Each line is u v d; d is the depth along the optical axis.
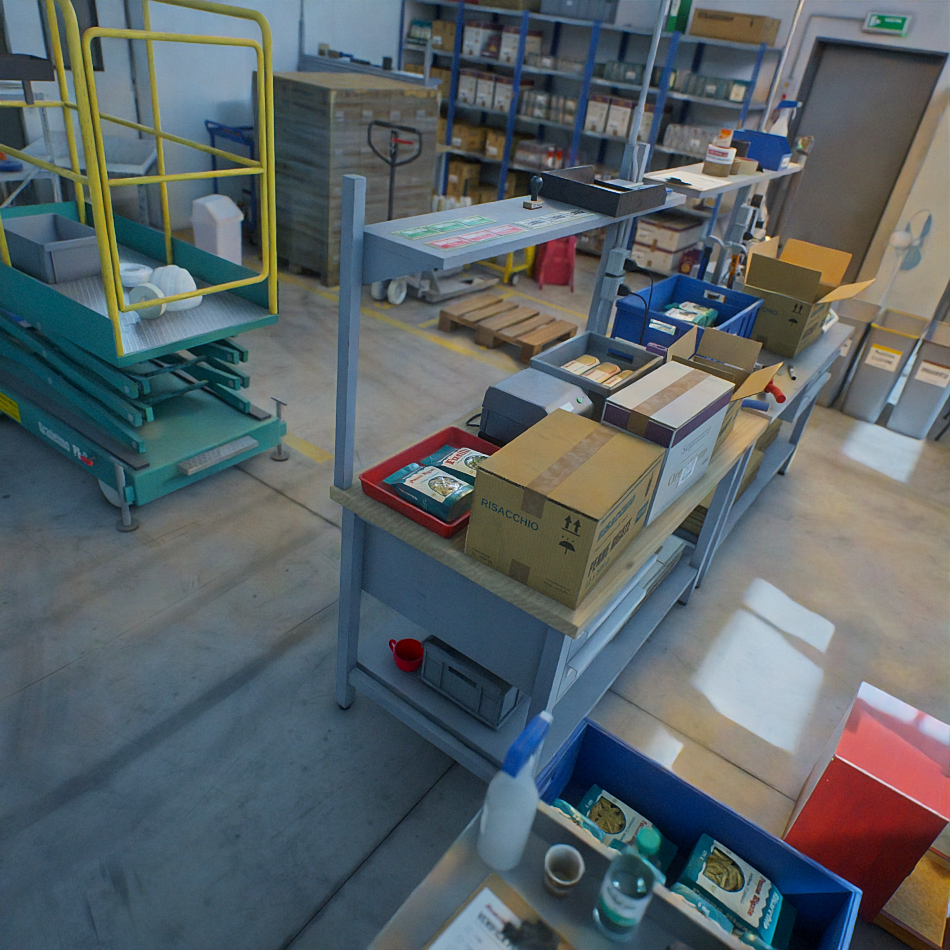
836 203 6.641
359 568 2.082
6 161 3.952
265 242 2.960
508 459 1.657
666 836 1.633
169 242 3.398
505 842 1.078
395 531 1.831
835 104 6.377
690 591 2.968
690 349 2.413
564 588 1.620
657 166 7.182
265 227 2.930
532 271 6.559
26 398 3.285
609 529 1.611
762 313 3.163
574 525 1.537
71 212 3.710
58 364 3.115
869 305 4.960
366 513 1.873
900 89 6.081
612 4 6.646
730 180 2.826
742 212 3.698
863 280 6.507
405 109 5.632
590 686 2.324
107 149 5.240
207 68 6.097
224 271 3.269
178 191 6.320
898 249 5.001
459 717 2.160
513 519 1.623
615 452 1.746
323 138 5.194
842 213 6.642
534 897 1.088
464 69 7.358
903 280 5.897
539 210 1.977
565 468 1.653
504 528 1.647
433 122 5.944
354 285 1.634
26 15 5.167
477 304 5.388
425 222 1.719
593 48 6.523
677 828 1.604
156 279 3.005
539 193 2.129
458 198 7.911
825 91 6.385
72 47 2.127
